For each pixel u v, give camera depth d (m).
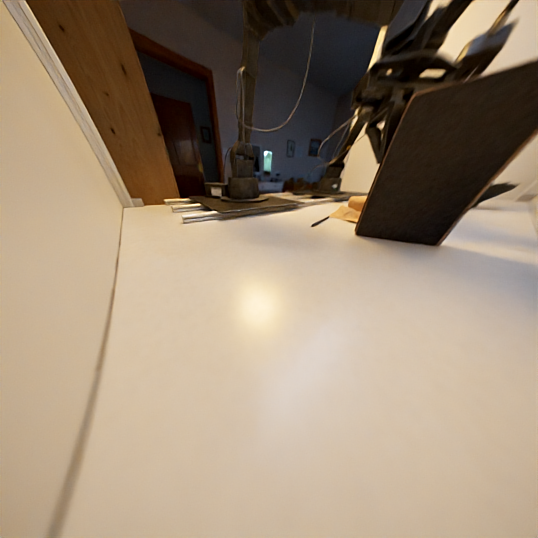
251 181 0.573
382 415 0.091
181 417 0.088
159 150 1.348
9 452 0.060
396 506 0.071
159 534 0.065
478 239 0.341
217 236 0.332
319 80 3.064
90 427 0.087
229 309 0.154
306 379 0.104
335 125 3.825
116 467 0.076
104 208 0.288
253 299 0.167
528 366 0.122
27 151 0.141
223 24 2.089
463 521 0.071
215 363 0.111
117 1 1.040
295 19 0.370
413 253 0.278
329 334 0.133
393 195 0.296
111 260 0.209
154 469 0.075
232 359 0.113
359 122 0.636
